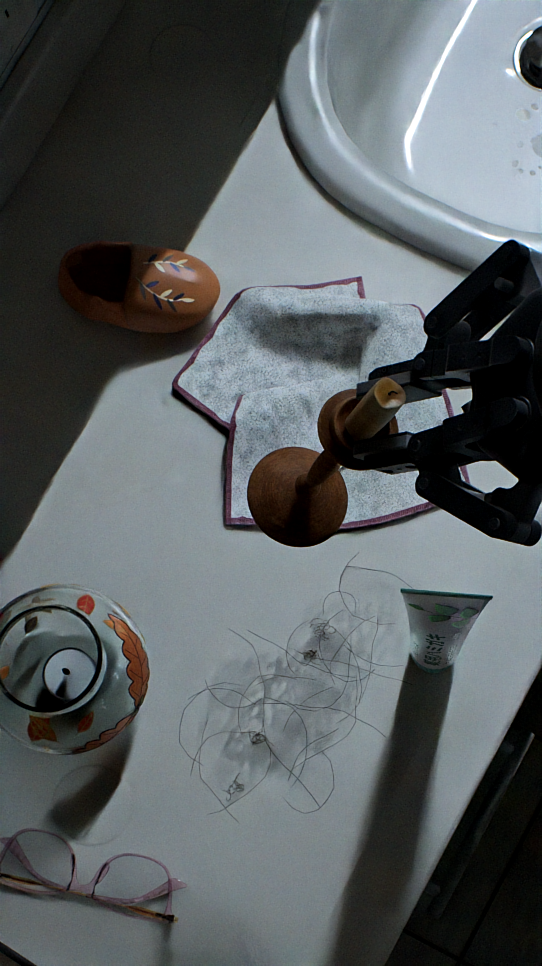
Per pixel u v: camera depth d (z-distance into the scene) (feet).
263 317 3.468
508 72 4.029
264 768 3.380
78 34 3.499
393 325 3.383
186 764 3.386
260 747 3.387
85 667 3.357
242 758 3.385
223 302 3.542
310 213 3.569
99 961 3.327
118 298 3.533
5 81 3.473
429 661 3.247
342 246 3.555
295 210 3.571
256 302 3.467
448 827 3.351
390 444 2.152
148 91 3.624
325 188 3.572
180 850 3.358
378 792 3.366
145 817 3.370
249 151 3.596
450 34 4.039
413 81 4.015
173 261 3.435
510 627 3.413
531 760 6.063
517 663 3.401
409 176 3.968
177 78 3.627
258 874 3.346
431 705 3.392
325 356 3.493
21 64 3.393
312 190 3.578
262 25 3.642
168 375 3.519
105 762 3.391
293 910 3.333
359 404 2.186
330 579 3.440
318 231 3.562
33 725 3.171
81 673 3.355
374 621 3.423
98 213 3.581
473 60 4.033
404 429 3.433
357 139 3.922
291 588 3.439
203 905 3.339
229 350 3.509
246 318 3.496
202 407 3.488
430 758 3.374
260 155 3.594
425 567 3.438
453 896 5.992
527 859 6.006
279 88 3.581
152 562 3.455
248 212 3.573
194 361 3.504
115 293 3.534
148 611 3.439
